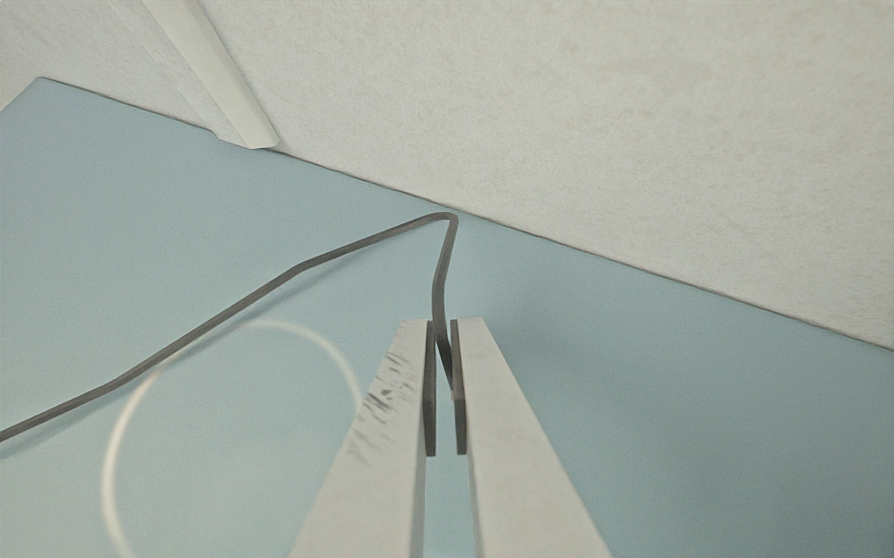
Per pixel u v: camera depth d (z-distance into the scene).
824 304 0.116
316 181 0.139
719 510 0.103
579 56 0.072
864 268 0.096
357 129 0.117
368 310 0.121
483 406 0.060
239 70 0.110
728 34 0.060
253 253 0.127
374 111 0.106
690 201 0.096
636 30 0.064
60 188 0.134
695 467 0.107
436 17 0.074
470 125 0.098
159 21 0.092
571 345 0.119
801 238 0.094
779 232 0.095
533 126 0.091
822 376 0.118
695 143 0.080
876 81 0.059
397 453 0.051
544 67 0.076
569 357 0.118
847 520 0.103
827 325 0.126
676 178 0.091
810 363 0.120
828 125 0.067
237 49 0.102
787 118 0.069
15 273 0.122
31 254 0.125
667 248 0.117
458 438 0.068
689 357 0.119
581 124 0.086
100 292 0.120
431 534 0.099
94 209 0.132
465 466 0.105
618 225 0.115
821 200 0.082
